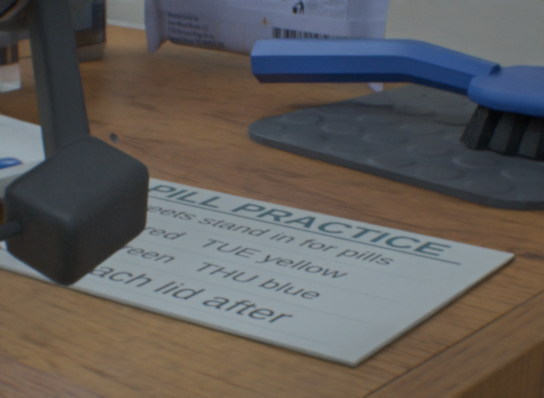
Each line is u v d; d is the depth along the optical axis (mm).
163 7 725
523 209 483
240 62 727
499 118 547
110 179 257
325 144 553
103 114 613
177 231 452
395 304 392
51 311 387
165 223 460
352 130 576
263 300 394
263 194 499
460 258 429
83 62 725
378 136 567
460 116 602
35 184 253
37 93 288
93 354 359
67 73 281
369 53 585
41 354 358
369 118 596
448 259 428
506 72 564
